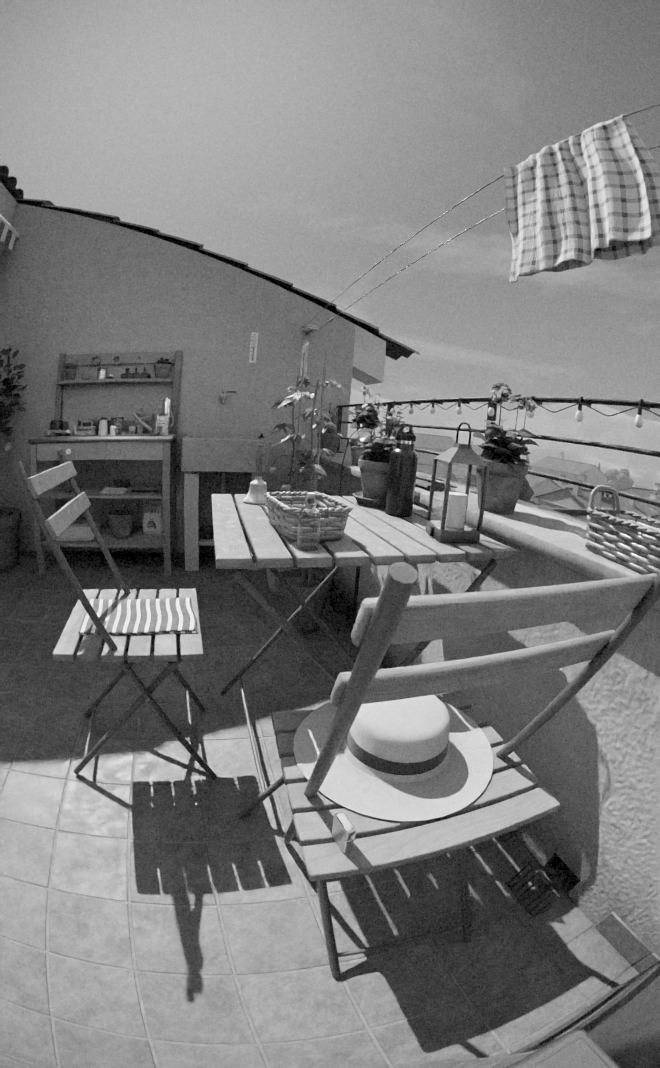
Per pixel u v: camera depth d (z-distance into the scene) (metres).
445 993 0.342
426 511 1.213
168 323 2.509
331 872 0.370
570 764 0.691
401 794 0.506
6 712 0.996
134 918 0.474
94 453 2.143
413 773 0.532
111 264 2.262
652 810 0.450
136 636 0.884
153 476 2.730
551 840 0.672
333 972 0.411
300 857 0.750
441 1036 0.215
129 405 2.568
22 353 2.216
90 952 0.329
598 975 0.255
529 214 0.632
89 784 0.840
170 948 0.421
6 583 1.954
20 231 1.909
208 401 2.724
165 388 2.616
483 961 0.414
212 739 1.148
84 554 2.631
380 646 0.272
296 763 0.568
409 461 1.073
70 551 2.654
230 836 0.789
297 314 2.746
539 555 0.827
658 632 0.547
